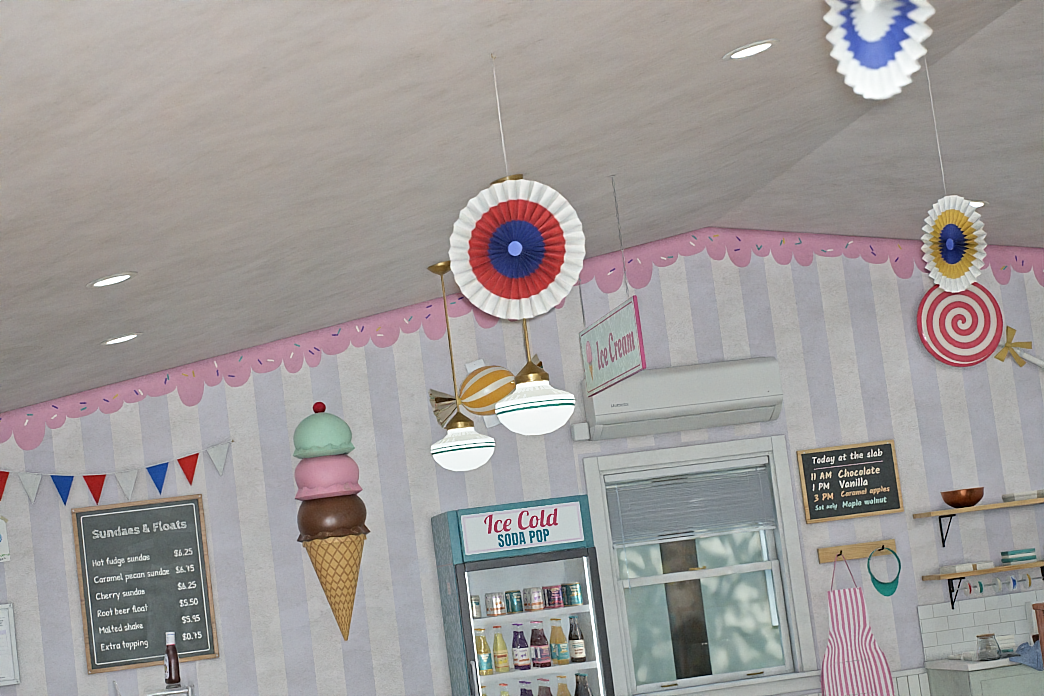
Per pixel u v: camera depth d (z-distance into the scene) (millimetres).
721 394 10821
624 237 10564
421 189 7392
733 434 11044
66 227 6256
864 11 3317
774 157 9200
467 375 10677
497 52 5581
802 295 11215
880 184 10002
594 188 8573
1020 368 11377
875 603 11056
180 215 6585
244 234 7269
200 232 6984
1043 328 11432
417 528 10684
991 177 9780
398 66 5413
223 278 8124
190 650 10396
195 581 10446
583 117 6900
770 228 11164
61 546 10363
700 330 11089
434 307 10854
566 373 10930
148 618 10382
